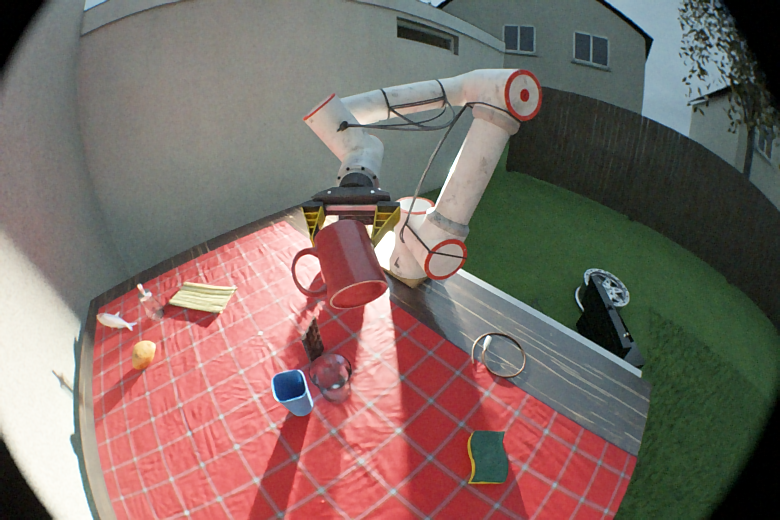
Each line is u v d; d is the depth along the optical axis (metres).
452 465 0.369
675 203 2.318
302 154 2.153
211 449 0.358
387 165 2.901
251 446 0.385
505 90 0.426
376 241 0.374
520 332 0.629
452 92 0.557
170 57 1.029
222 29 1.169
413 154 3.109
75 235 0.669
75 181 0.708
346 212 0.442
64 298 0.467
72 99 0.545
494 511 0.277
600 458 0.300
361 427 0.444
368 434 0.431
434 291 0.777
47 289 0.359
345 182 0.428
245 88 1.547
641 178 2.727
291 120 1.935
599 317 1.193
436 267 0.626
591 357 0.526
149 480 0.242
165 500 0.220
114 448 0.258
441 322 0.676
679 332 1.249
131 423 0.337
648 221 2.845
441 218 0.594
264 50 1.477
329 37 1.746
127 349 0.514
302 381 0.461
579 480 0.278
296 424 0.440
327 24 1.663
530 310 0.697
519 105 0.452
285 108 1.848
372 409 0.478
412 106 0.543
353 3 1.671
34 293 0.271
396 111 0.557
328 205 0.427
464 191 0.559
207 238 1.852
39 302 0.291
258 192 2.024
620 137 2.770
